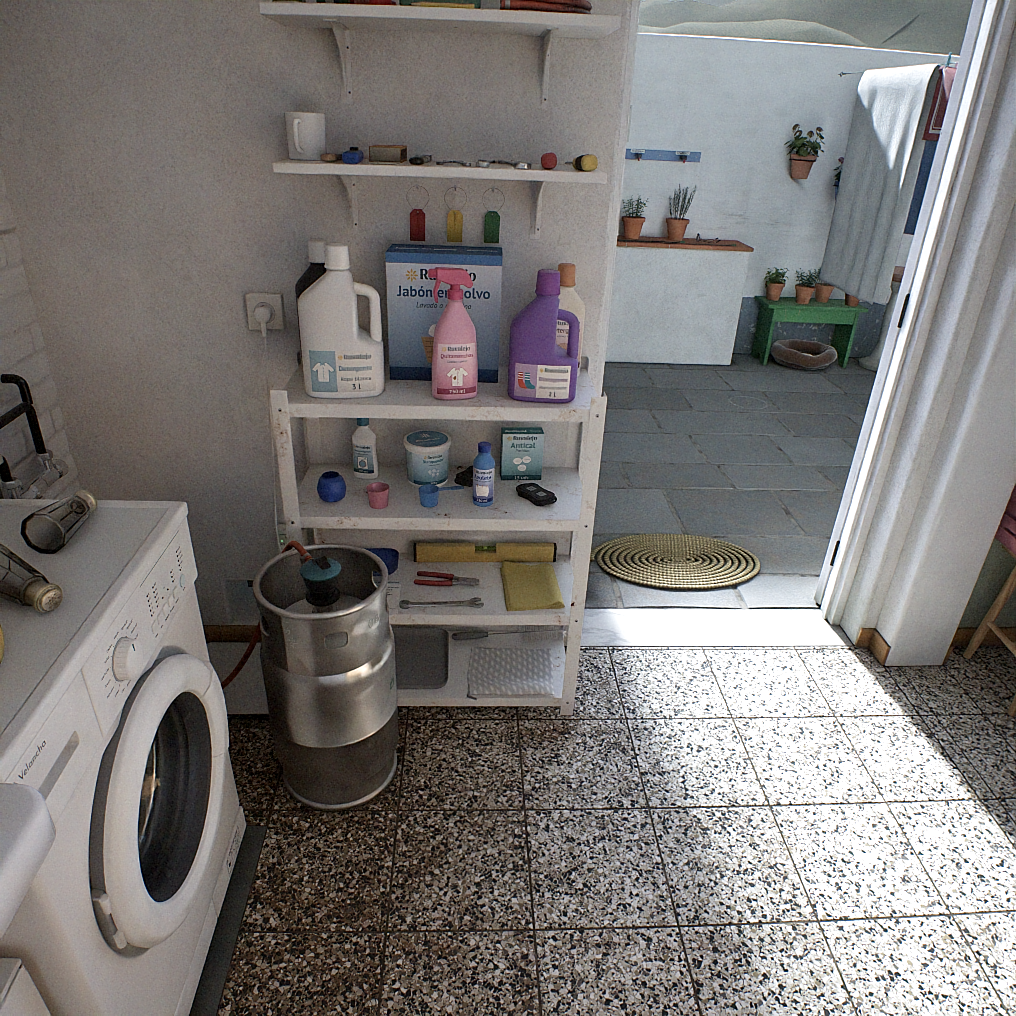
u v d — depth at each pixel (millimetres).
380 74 1574
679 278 4836
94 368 1857
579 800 1813
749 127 4697
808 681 2232
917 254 2014
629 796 1828
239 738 1949
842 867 1662
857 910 1568
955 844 1721
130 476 2005
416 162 1465
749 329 5340
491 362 1754
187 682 1208
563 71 1584
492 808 1783
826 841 1724
